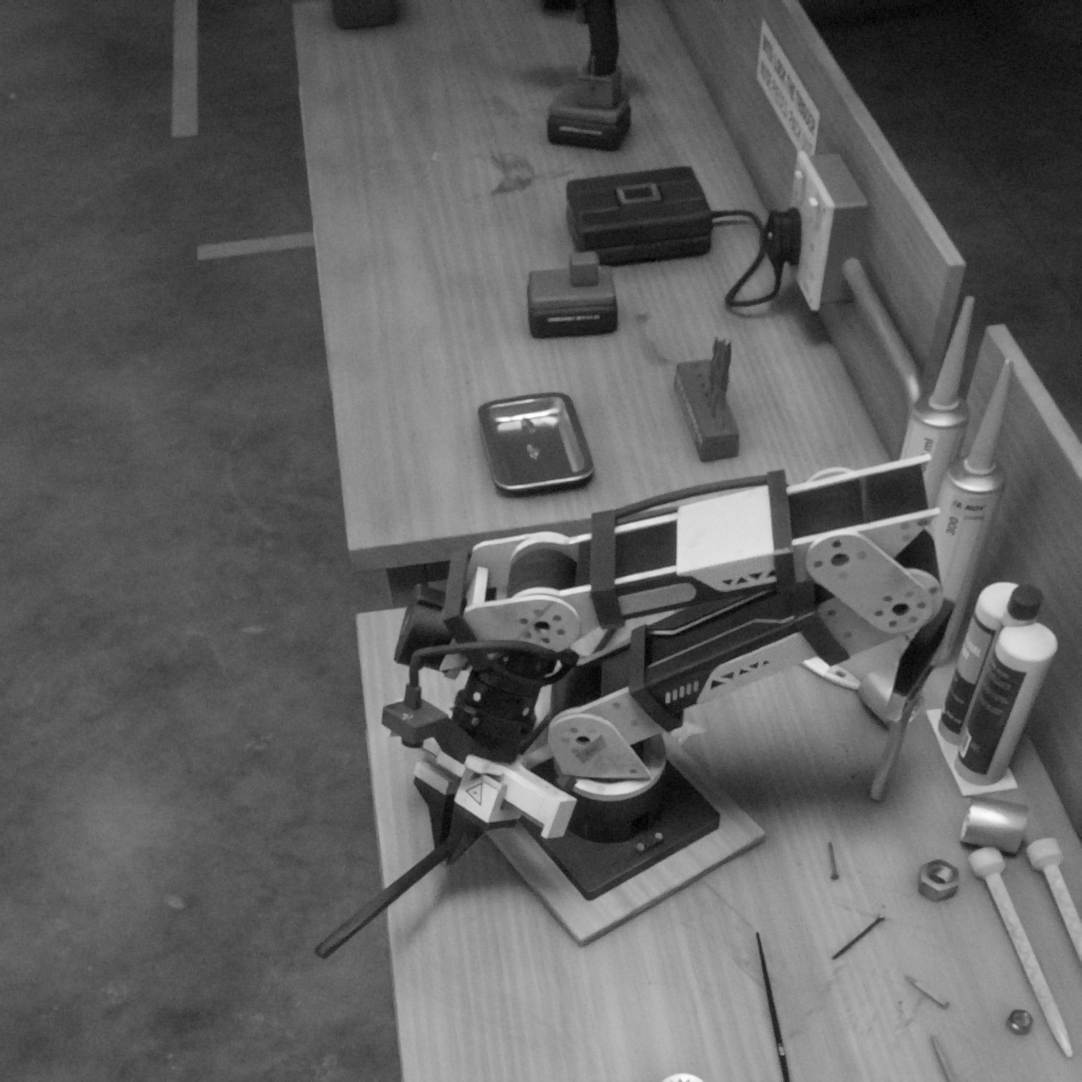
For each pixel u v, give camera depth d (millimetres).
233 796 2363
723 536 879
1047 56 3847
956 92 3748
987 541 1136
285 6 4306
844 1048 1020
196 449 2957
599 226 1628
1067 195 3400
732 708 1230
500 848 1141
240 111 3893
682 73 1975
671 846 1109
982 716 1097
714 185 1781
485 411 1478
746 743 1204
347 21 2105
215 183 3652
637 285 1650
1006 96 3720
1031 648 1028
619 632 1295
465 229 1747
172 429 3005
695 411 1443
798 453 1442
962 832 1133
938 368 1305
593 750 1032
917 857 1121
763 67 1660
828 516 859
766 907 1099
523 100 1950
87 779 2403
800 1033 1029
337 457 2916
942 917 1085
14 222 3581
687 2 1974
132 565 2740
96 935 2201
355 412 1525
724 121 1871
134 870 2277
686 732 1216
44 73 4105
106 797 2376
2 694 2540
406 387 1548
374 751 1221
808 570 864
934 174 3493
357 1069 2032
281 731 2448
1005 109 3677
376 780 1200
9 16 4366
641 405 1506
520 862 1124
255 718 2471
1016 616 1035
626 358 1561
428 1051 1036
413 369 1569
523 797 998
